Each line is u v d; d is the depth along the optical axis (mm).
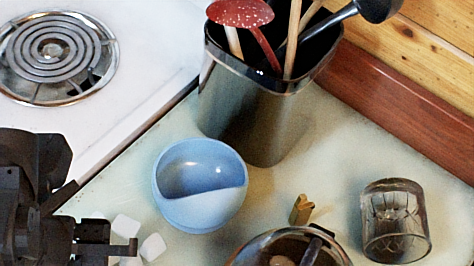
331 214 882
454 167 928
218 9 696
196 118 930
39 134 616
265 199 886
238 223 861
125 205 859
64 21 1009
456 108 889
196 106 920
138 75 977
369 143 956
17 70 942
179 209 791
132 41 1014
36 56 960
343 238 863
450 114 875
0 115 912
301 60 923
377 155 946
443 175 937
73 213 845
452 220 895
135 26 1022
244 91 808
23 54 960
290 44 813
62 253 590
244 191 815
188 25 968
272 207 880
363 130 969
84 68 959
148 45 1010
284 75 844
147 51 1005
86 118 923
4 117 911
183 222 809
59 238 585
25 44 971
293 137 896
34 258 486
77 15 1030
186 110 958
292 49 817
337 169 925
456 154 910
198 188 871
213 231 851
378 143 958
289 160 926
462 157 906
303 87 788
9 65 985
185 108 959
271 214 873
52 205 577
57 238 580
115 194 867
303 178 911
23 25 992
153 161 902
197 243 839
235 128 872
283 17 889
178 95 965
